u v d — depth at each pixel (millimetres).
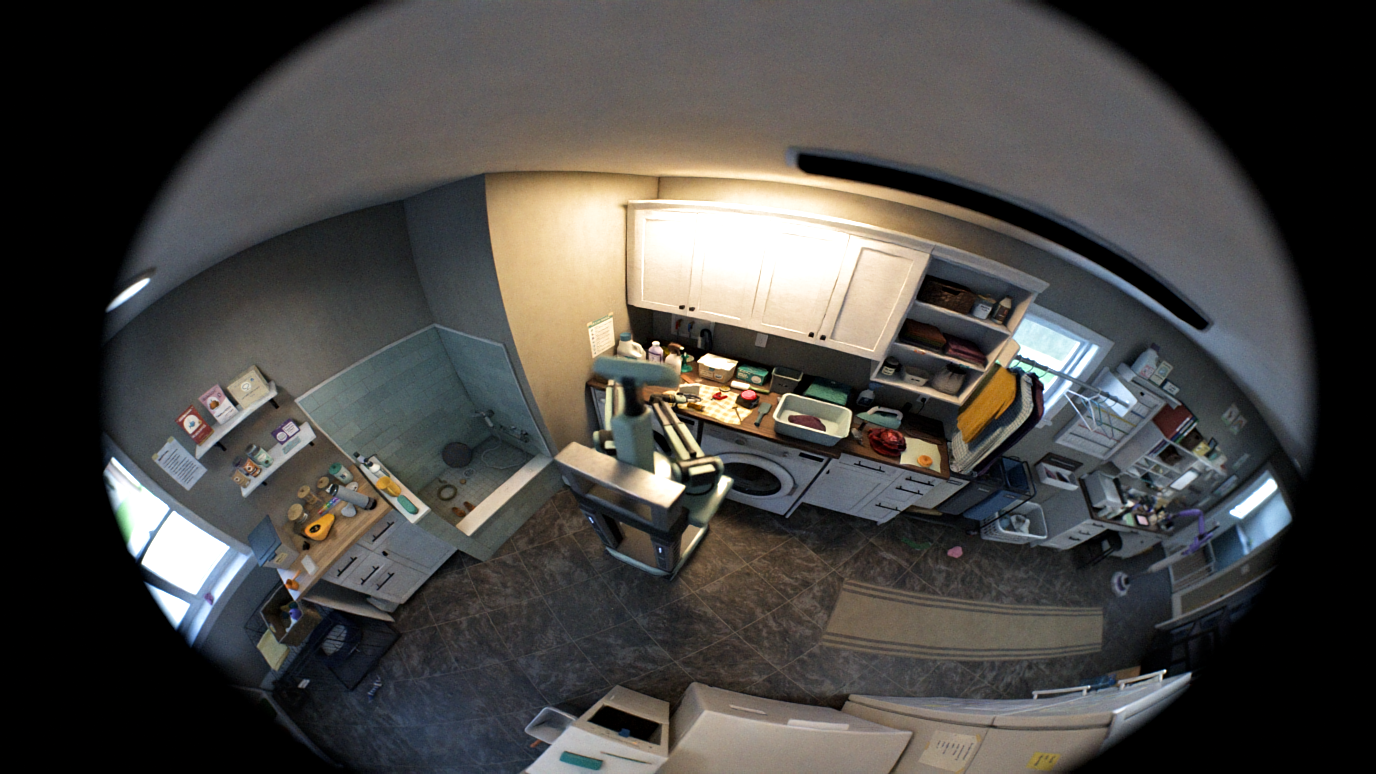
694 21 63
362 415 1254
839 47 80
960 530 2091
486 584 1510
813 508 2323
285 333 713
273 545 509
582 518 2096
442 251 1091
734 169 1010
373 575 962
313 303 804
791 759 357
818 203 1402
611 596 1613
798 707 866
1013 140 140
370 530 990
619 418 898
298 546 681
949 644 1218
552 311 1448
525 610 1417
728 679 1162
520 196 935
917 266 1186
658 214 1457
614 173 1265
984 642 1155
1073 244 362
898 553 1952
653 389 1937
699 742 453
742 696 969
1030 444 1771
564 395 1812
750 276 1544
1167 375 876
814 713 753
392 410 1446
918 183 443
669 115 308
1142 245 189
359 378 1187
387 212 914
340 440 1135
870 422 1930
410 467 1647
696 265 1605
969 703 512
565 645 1259
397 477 1553
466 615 1271
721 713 586
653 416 1947
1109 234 252
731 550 1988
